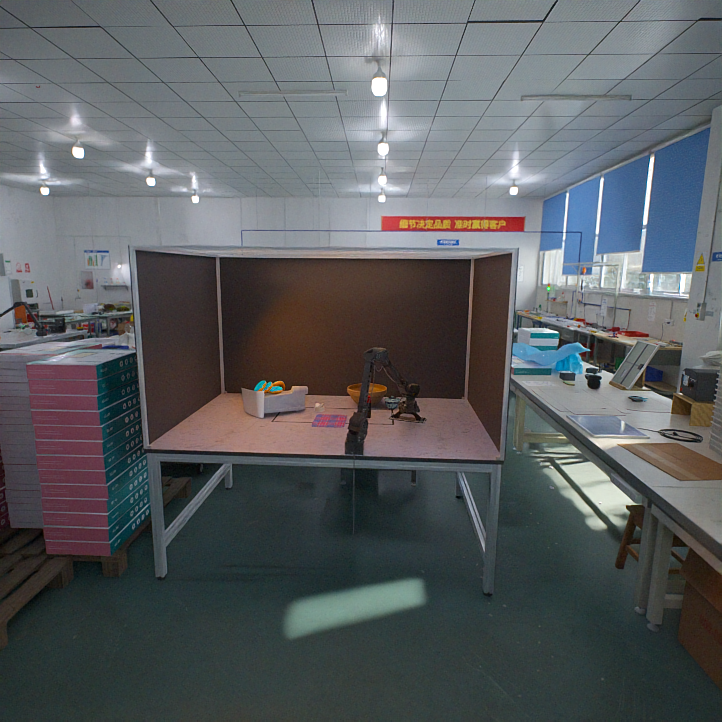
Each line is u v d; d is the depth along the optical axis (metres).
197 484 4.045
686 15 3.797
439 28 4.032
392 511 3.617
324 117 6.376
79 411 2.651
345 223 13.269
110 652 2.256
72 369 2.609
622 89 5.319
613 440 3.037
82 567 2.900
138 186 11.717
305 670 2.165
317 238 13.371
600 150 7.930
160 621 2.459
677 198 7.001
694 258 6.216
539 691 2.067
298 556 3.033
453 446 2.717
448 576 2.847
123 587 2.720
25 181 11.199
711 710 1.984
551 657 2.251
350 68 4.839
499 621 2.482
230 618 2.485
